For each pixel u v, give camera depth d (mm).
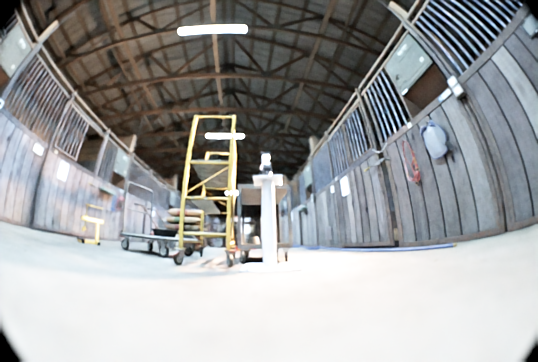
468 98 794
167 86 5228
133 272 768
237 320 395
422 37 1065
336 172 3226
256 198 2146
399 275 637
